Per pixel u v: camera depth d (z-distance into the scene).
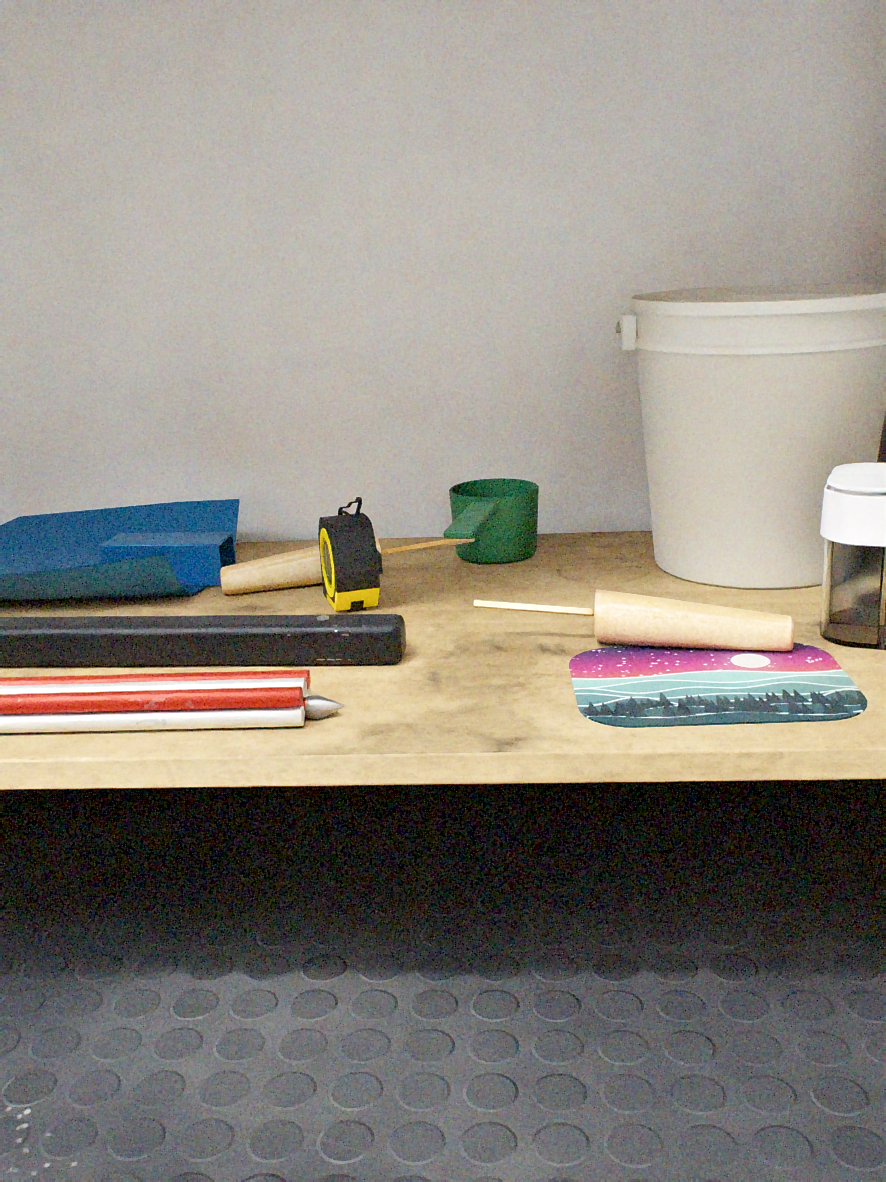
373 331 0.985
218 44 0.926
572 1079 0.621
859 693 0.636
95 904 0.810
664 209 0.940
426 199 0.950
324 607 0.834
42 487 1.046
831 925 0.744
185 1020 0.684
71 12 0.926
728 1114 0.592
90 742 0.626
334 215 0.959
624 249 0.951
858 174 0.922
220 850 0.873
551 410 0.994
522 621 0.784
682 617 0.703
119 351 1.005
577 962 0.720
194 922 0.782
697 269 0.952
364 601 0.816
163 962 0.740
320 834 0.889
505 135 0.931
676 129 0.921
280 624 0.717
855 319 0.758
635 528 1.020
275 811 0.928
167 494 1.040
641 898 0.784
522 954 0.730
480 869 0.830
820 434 0.780
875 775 0.579
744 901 0.775
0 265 0.990
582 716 0.628
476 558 0.919
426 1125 0.595
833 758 0.578
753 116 0.915
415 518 1.031
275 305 0.984
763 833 0.859
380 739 0.612
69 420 1.026
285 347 0.994
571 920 0.763
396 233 0.960
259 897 0.808
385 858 0.850
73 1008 0.700
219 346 0.997
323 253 0.968
